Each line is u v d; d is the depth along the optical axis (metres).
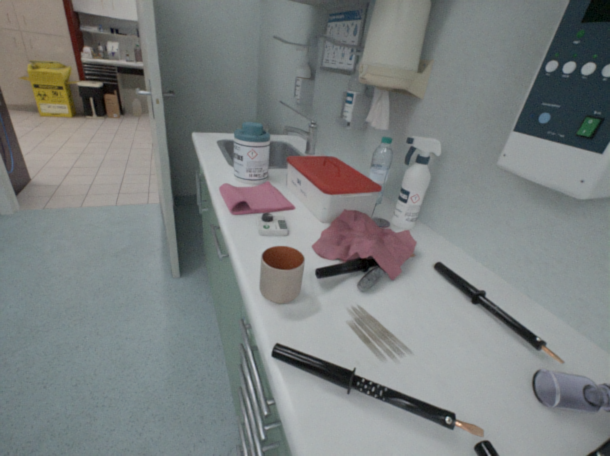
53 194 2.633
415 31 0.785
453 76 0.799
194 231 2.388
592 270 0.563
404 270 0.705
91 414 1.163
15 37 4.460
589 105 0.472
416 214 0.871
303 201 0.946
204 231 1.735
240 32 2.280
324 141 1.498
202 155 1.259
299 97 1.561
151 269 1.934
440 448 0.375
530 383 0.475
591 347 0.560
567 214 0.592
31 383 1.236
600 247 0.550
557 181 0.520
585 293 0.576
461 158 0.798
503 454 0.378
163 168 1.542
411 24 0.774
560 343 0.559
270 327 0.509
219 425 1.185
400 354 0.493
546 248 0.631
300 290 0.578
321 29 1.429
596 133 0.467
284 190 1.037
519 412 0.430
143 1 1.209
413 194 0.836
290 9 1.743
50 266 1.845
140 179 3.130
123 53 5.411
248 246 0.713
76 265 1.881
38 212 2.352
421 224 0.934
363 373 0.454
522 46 0.640
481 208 0.758
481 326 0.573
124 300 1.681
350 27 1.199
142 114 5.755
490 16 0.696
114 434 1.115
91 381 1.272
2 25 4.354
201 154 1.270
